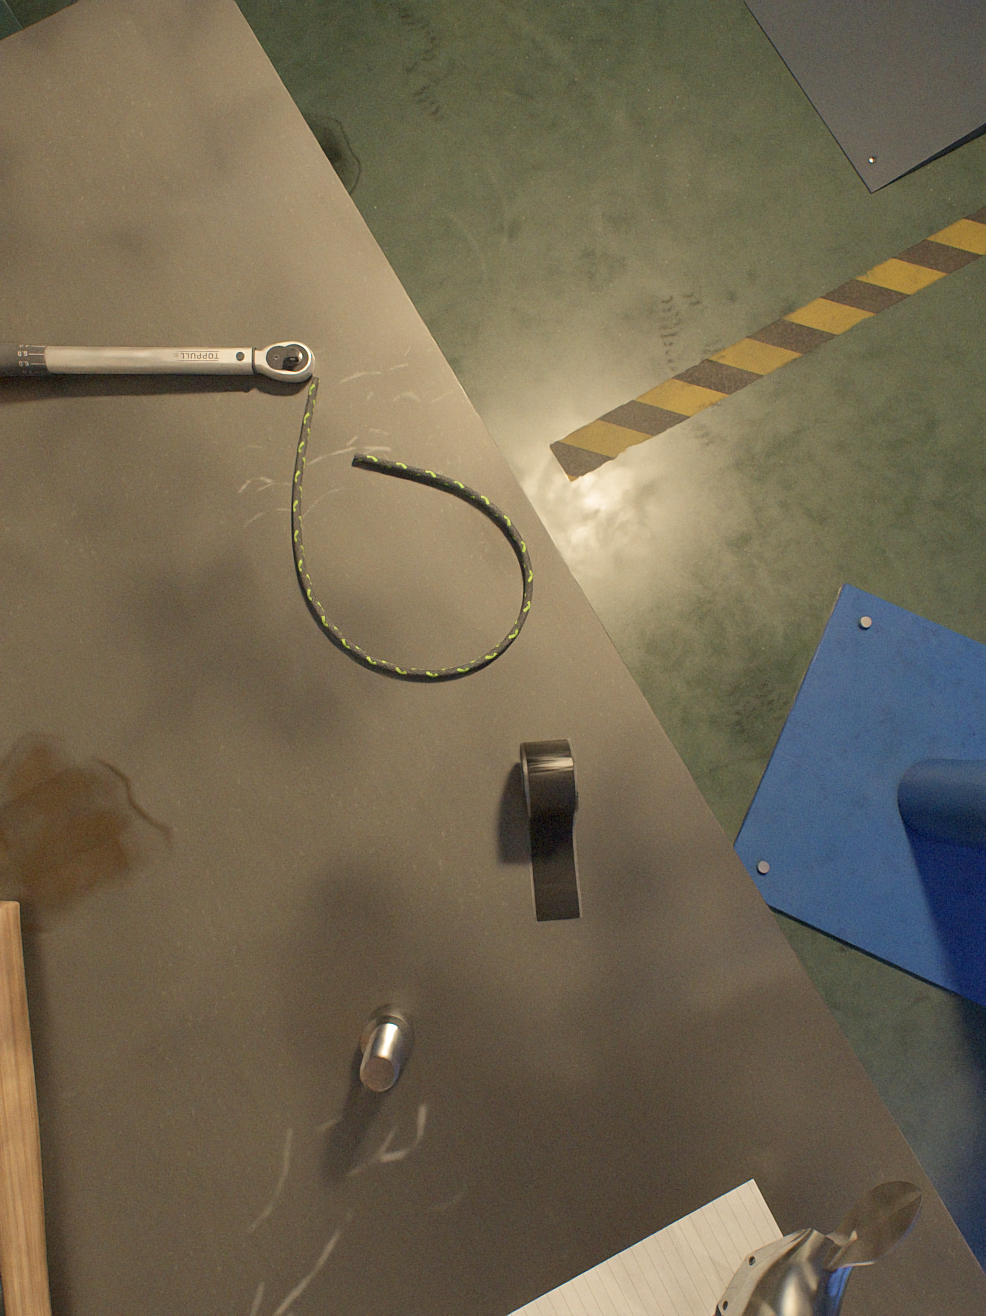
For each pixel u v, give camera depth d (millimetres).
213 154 559
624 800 513
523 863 508
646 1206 487
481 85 1490
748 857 1329
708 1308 480
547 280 1449
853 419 1422
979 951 1313
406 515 532
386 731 517
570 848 508
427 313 1443
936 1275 483
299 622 525
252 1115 492
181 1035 497
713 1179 489
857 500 1406
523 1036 497
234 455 537
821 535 1400
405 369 543
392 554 529
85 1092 494
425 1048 497
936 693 1358
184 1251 484
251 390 541
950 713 1355
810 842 1332
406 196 1466
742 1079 495
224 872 508
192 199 556
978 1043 1310
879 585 1390
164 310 547
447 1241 485
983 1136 1295
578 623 525
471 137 1479
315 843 510
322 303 548
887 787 1341
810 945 1327
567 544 1398
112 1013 499
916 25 1463
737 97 1487
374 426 539
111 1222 486
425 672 516
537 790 472
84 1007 499
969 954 1313
